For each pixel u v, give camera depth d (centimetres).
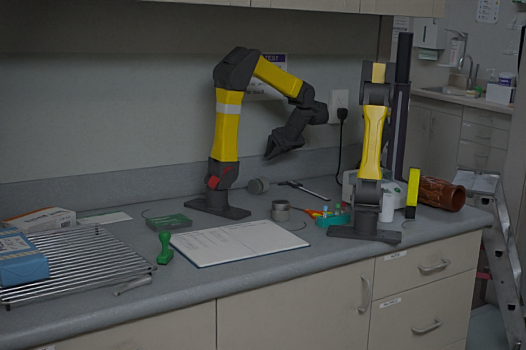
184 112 186.2
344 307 168.3
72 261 135.3
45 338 115.2
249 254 150.9
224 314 143.1
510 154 317.6
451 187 192.5
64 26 158.4
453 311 202.3
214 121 193.4
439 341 202.3
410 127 510.4
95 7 161.7
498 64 500.1
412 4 186.4
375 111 166.3
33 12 153.0
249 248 154.9
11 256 124.8
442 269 191.6
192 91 185.8
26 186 162.1
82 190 171.7
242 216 176.5
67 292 127.6
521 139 311.2
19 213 163.0
